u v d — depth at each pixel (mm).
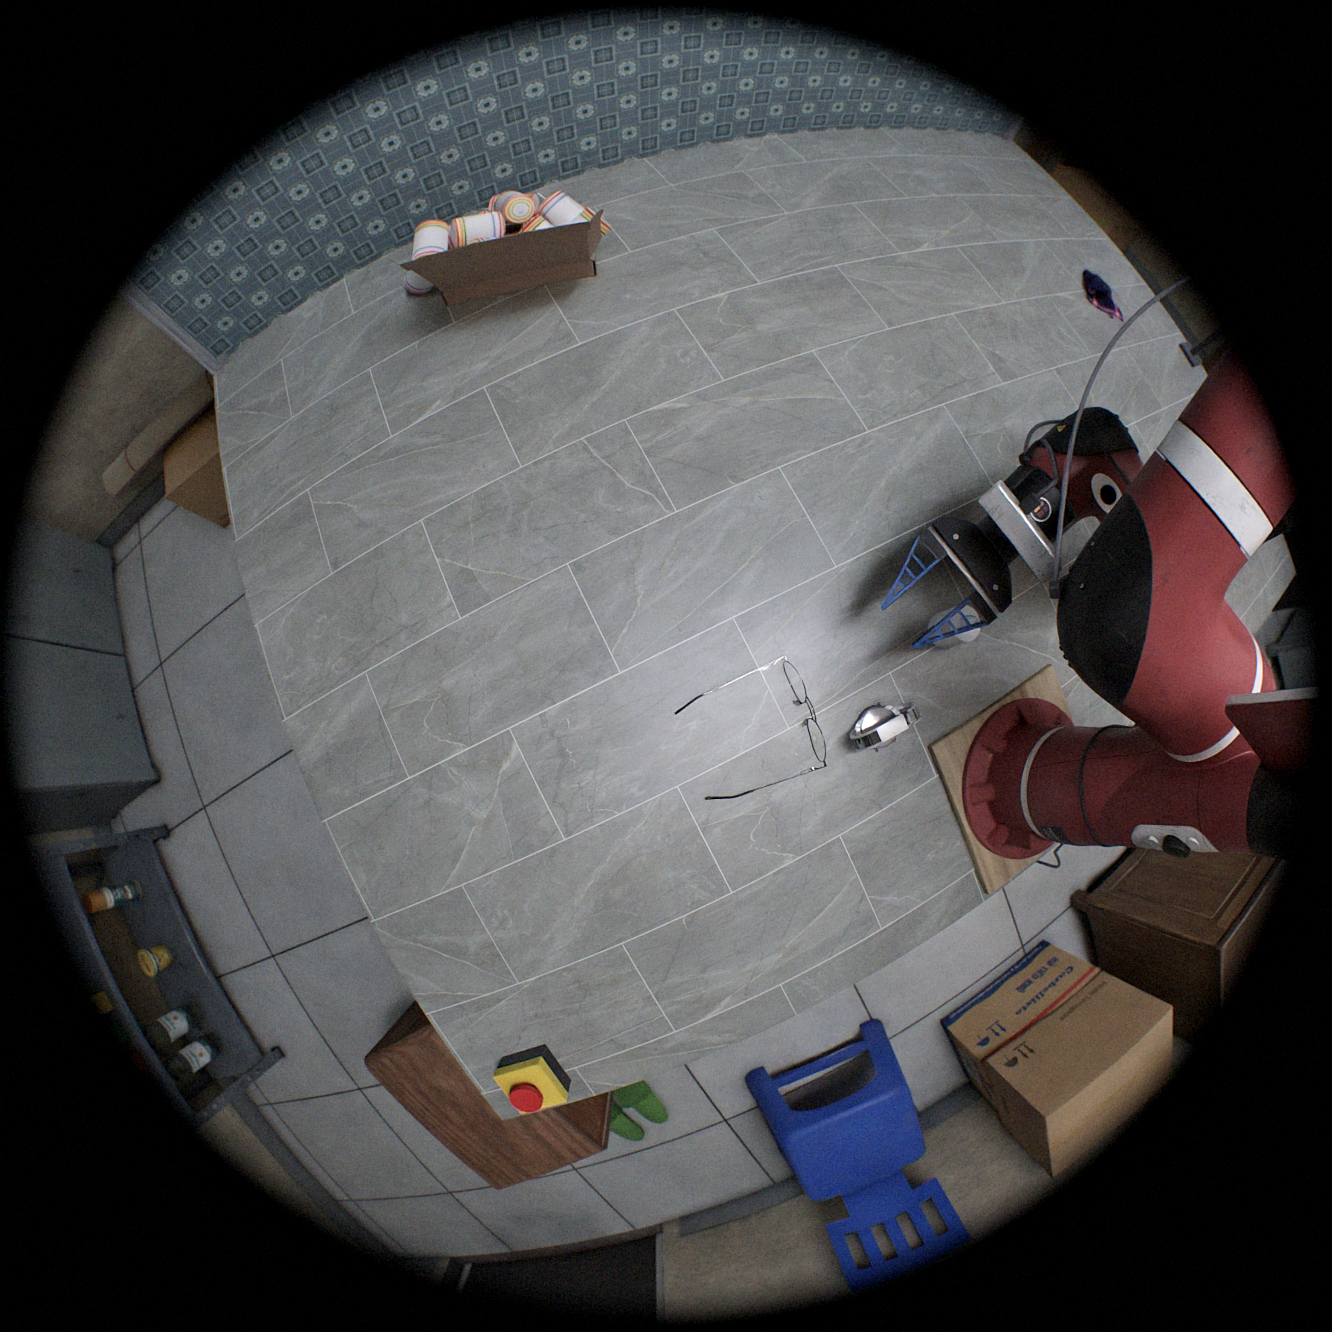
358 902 1340
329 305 718
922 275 729
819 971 630
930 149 777
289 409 698
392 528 679
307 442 692
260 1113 1234
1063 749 509
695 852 645
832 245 732
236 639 1405
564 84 530
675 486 686
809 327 712
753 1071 1295
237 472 688
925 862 644
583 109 595
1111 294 731
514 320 710
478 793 649
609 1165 1262
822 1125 1008
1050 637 673
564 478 686
